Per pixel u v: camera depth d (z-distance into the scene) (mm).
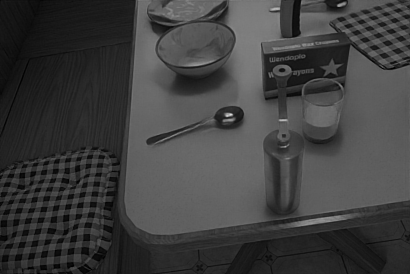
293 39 664
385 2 885
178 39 820
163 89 779
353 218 545
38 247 885
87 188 982
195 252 1350
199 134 684
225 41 797
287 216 554
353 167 595
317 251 1294
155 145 680
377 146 616
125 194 618
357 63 756
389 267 1226
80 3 1718
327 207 556
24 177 1044
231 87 757
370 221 555
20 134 1193
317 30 846
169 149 670
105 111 1213
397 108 664
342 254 1275
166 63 732
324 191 574
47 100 1287
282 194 521
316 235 1333
